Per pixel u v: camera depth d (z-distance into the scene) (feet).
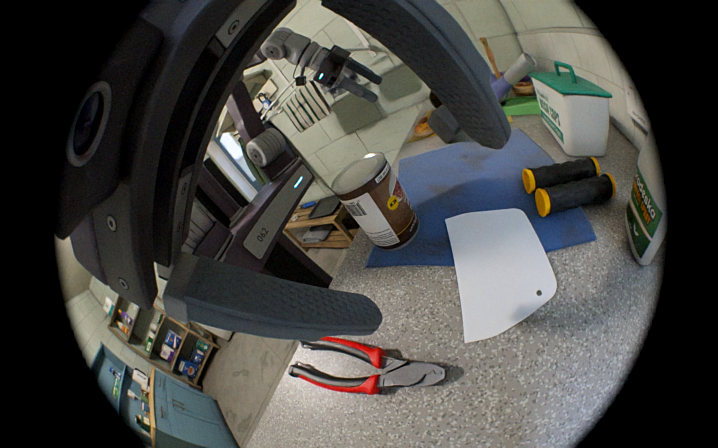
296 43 0.836
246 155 5.302
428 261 0.686
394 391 0.412
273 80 3.332
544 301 0.329
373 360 0.476
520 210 0.548
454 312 0.501
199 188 1.475
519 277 0.425
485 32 1.324
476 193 0.770
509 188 0.667
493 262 0.512
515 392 0.226
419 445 0.243
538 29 0.515
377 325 0.296
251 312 0.186
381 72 2.616
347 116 3.595
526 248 0.459
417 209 0.931
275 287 0.244
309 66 1.017
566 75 0.346
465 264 0.572
